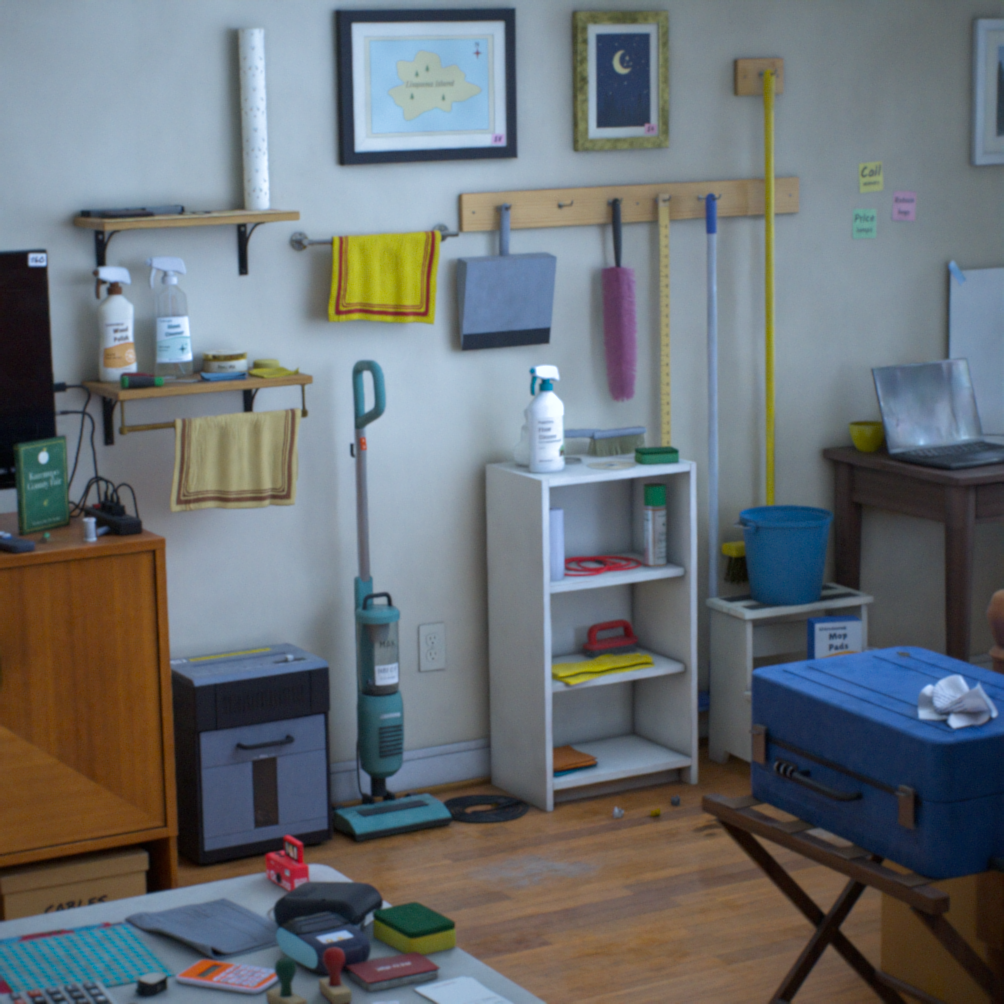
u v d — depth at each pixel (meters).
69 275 5.530
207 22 5.601
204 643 5.820
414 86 5.853
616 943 5.105
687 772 6.196
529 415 5.923
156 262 5.552
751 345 6.453
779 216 6.437
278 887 3.224
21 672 5.039
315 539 5.921
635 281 6.165
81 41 5.466
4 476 5.284
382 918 3.011
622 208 6.181
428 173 5.926
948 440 6.511
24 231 5.465
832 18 6.427
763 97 6.307
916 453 6.389
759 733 4.303
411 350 5.973
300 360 5.834
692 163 6.284
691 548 6.081
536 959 5.024
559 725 6.287
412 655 6.096
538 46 6.021
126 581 5.122
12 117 5.415
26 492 5.184
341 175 5.816
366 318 5.816
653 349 6.308
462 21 5.882
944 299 6.740
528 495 5.909
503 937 5.151
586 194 6.125
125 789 5.188
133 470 5.671
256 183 5.650
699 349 6.376
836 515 6.614
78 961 2.960
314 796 5.724
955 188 6.703
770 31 6.340
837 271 6.552
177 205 5.605
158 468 5.700
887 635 6.813
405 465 6.010
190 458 5.497
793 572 6.206
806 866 5.560
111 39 5.498
